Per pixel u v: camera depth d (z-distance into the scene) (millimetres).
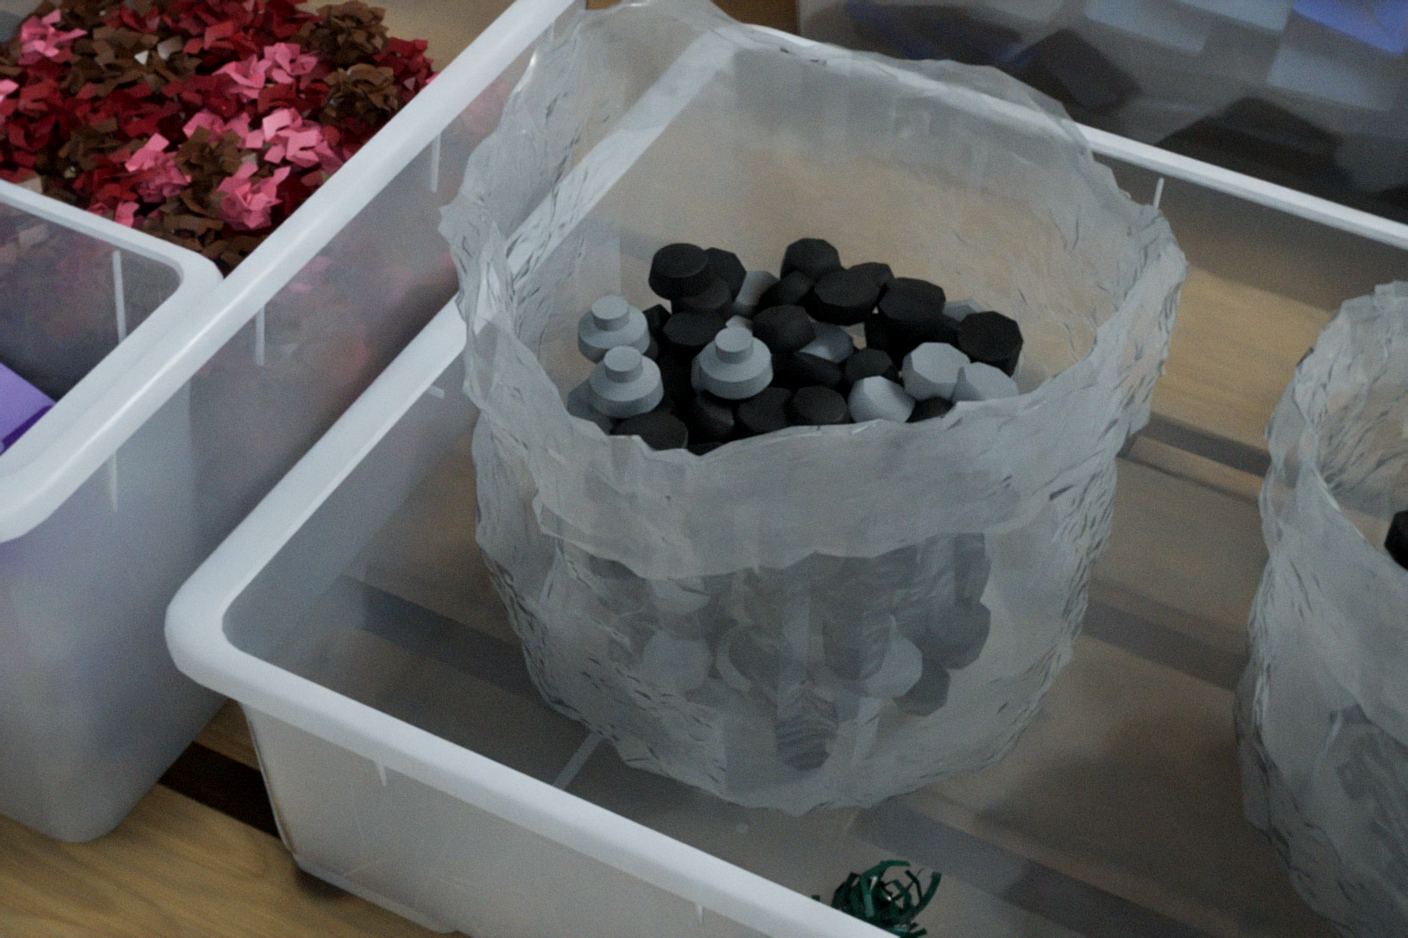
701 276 1302
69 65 1538
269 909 1285
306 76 1518
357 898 1290
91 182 1431
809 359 1279
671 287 1301
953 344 1286
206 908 1285
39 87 1482
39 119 1480
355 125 1463
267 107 1489
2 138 1454
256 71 1503
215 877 1299
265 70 1544
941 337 1285
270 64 1497
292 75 1516
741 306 1332
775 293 1312
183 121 1655
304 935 1274
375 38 1516
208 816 1327
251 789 1523
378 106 1457
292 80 1504
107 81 1490
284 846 1313
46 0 1573
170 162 1433
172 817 1326
